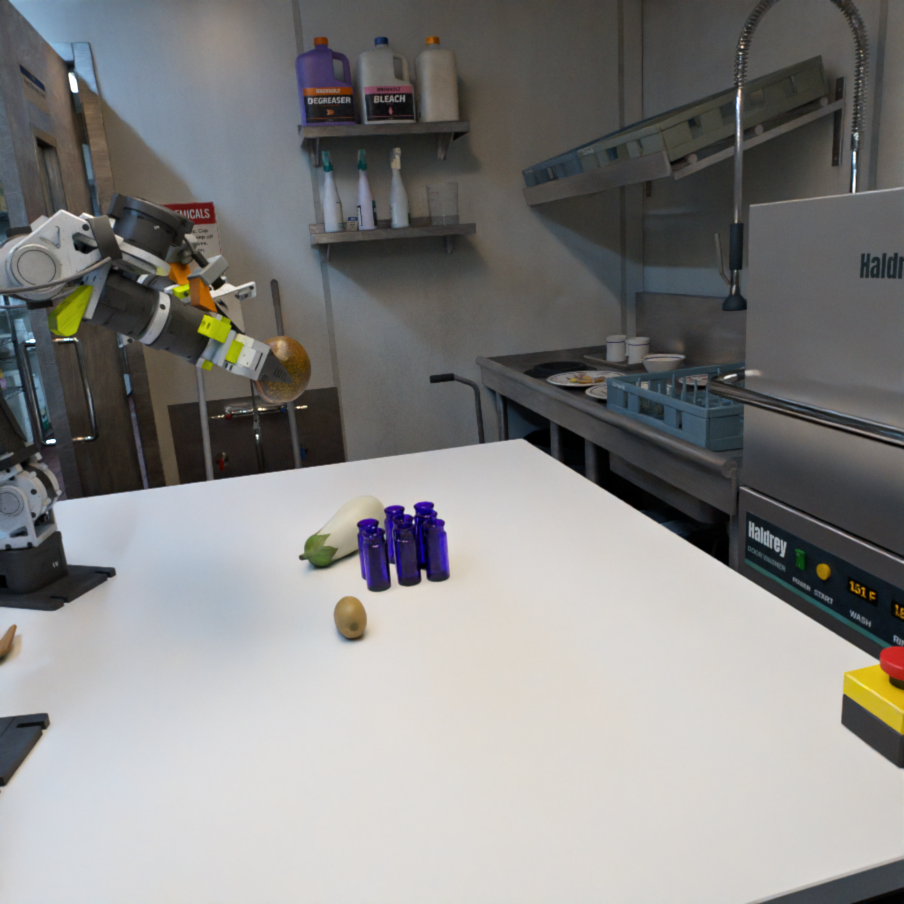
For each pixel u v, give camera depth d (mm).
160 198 2680
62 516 1486
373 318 2955
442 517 1328
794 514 1317
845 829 587
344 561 1168
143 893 574
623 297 3187
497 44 2839
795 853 568
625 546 1148
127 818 654
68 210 2230
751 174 2435
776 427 1340
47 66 2223
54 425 1932
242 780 691
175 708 811
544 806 632
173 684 858
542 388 2357
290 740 743
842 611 1227
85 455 2063
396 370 3024
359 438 3049
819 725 709
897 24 1842
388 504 1417
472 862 580
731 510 1481
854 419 1059
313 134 2530
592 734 719
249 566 1175
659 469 1738
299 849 605
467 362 3087
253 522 1372
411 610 993
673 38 2762
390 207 2747
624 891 545
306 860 594
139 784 695
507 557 1139
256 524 1361
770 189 2356
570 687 797
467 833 609
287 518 1380
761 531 1408
